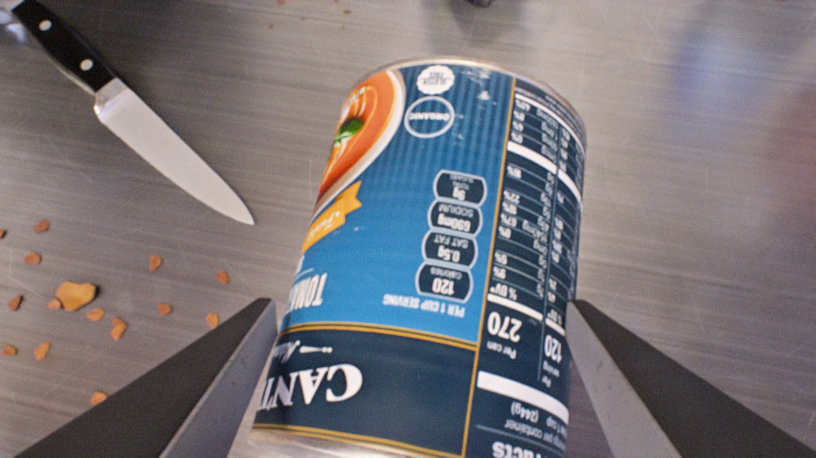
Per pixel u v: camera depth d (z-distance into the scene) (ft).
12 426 0.912
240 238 1.002
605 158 1.013
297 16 1.168
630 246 0.953
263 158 1.056
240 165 1.054
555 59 1.093
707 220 0.961
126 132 1.065
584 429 0.858
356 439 0.431
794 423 0.843
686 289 0.922
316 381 0.466
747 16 1.100
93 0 1.217
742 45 1.078
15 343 0.960
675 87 1.055
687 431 0.314
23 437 0.904
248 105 1.099
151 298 0.973
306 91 1.102
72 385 0.929
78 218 1.036
